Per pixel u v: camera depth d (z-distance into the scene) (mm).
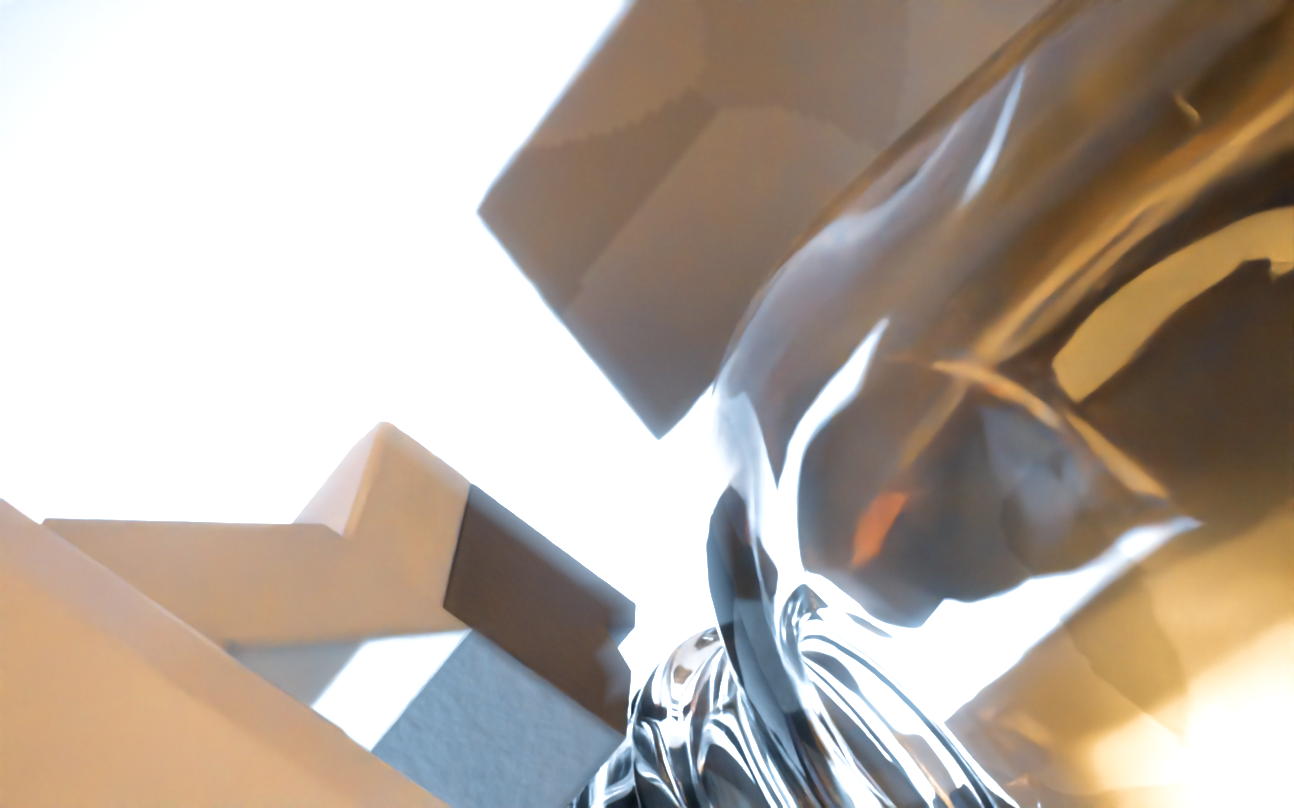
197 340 146
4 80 143
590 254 135
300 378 144
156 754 69
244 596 98
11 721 66
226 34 138
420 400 142
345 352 143
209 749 71
